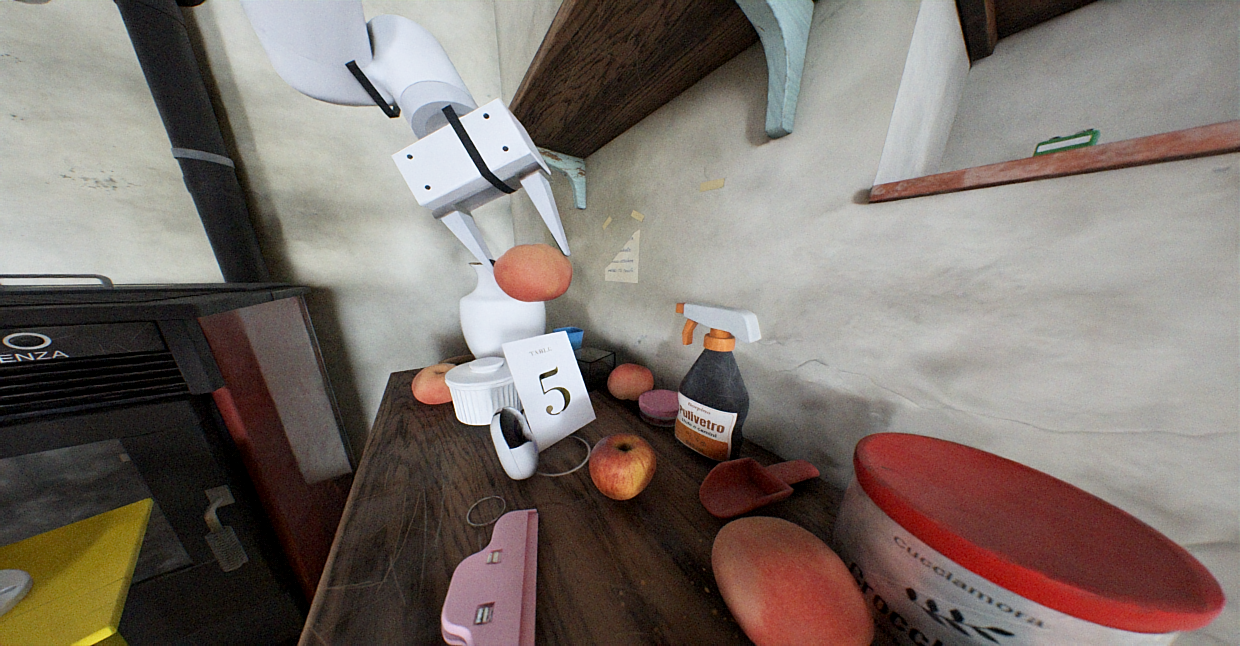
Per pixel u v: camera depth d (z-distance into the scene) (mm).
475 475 293
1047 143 224
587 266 701
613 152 542
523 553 203
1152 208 153
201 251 770
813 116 273
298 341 695
